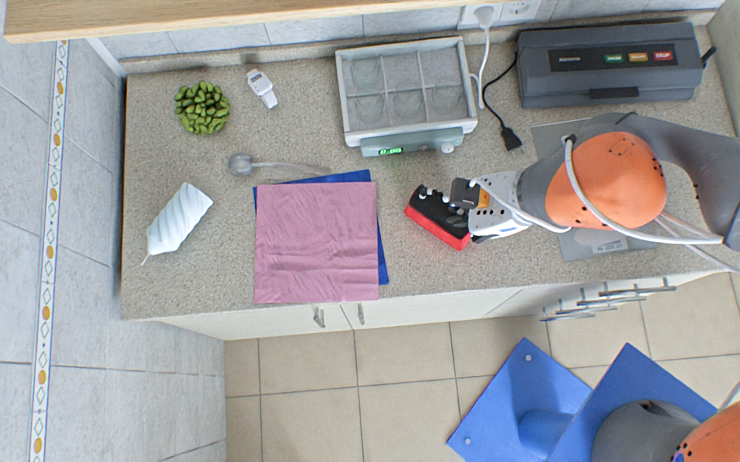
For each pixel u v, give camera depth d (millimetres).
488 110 1271
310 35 1253
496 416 1946
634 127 794
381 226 1208
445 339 2028
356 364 2012
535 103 1255
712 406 1149
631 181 723
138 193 1238
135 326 1299
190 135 1271
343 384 1996
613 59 1214
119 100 1318
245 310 1169
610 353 2003
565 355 2005
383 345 2027
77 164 1098
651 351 2002
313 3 818
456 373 1997
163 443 1404
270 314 1415
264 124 1274
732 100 1255
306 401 1984
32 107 963
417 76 1250
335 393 1988
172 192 1237
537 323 2035
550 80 1214
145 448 1297
